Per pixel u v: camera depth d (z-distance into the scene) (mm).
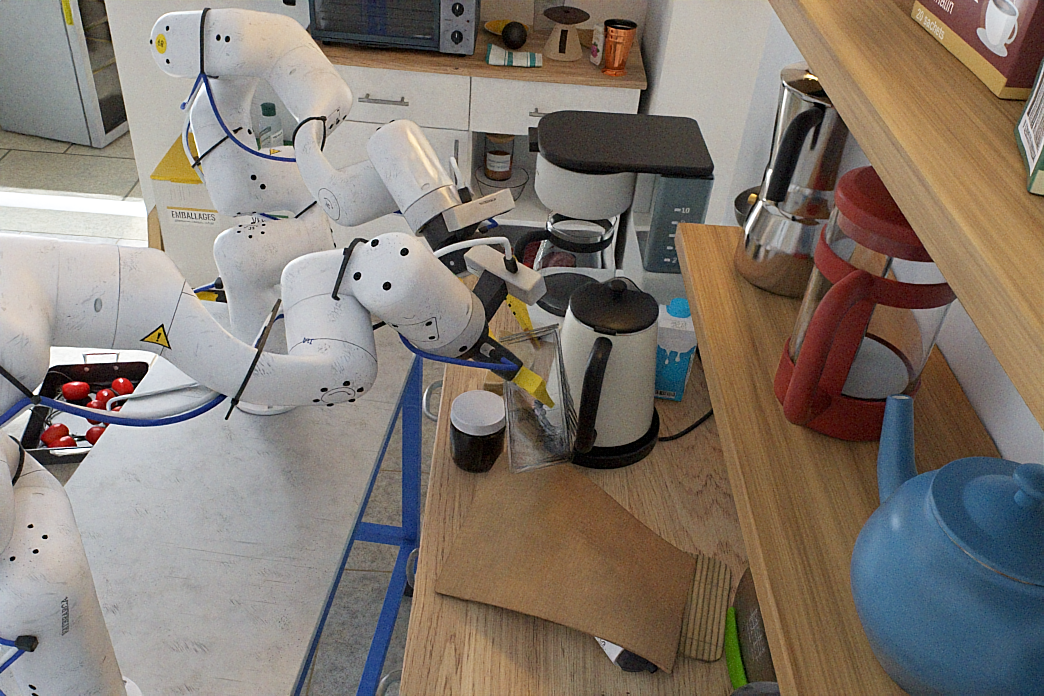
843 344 661
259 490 1382
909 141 441
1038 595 461
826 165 789
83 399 2628
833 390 682
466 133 2623
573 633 1058
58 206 3449
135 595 1221
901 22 591
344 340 782
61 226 3352
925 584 480
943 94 494
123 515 1327
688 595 1108
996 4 498
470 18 2468
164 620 1194
